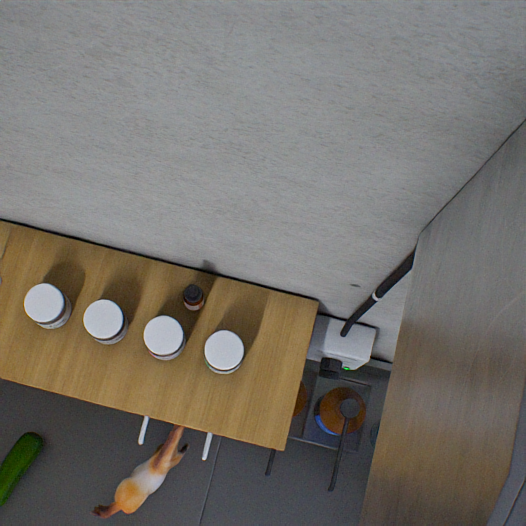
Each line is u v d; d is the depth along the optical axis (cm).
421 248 63.7
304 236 76.5
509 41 37.0
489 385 37.9
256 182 65.0
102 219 89.3
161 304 99.7
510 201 42.2
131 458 137.1
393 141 51.0
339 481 138.7
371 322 108.1
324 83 45.7
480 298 43.3
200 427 96.4
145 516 134.9
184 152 62.3
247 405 97.4
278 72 45.8
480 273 44.6
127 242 97.4
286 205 68.8
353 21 38.7
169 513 135.3
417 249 65.3
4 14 46.6
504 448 33.7
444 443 43.0
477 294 44.1
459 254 50.6
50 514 133.8
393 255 75.4
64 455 136.4
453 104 44.3
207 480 137.2
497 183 45.7
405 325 62.2
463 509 36.9
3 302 98.3
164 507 135.5
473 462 37.3
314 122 51.2
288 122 52.1
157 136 60.3
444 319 50.2
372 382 143.4
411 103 45.4
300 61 43.9
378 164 55.2
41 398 138.5
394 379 61.0
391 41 39.6
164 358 95.6
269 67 45.4
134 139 62.1
